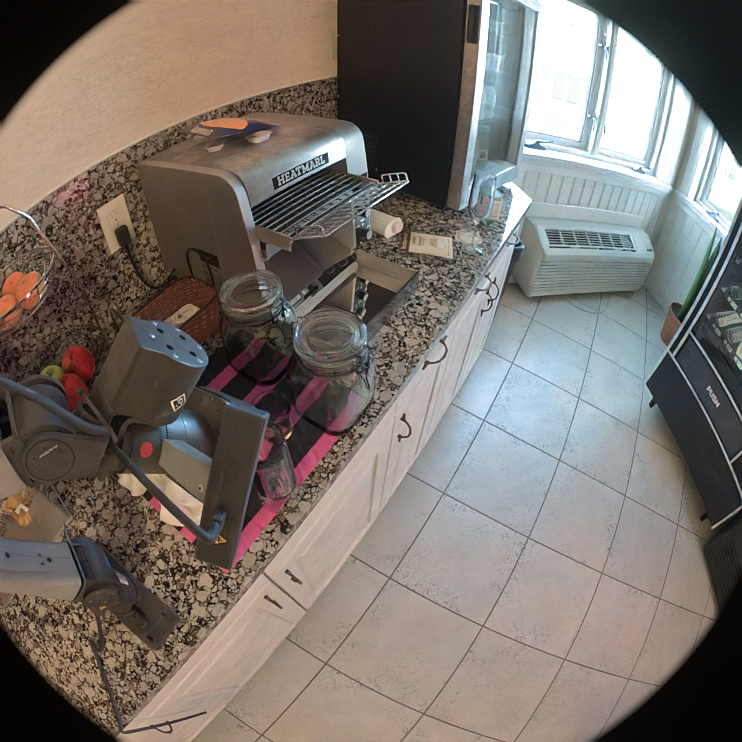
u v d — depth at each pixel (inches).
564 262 77.10
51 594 10.95
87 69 16.26
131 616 16.30
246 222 22.96
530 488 59.49
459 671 41.62
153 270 33.21
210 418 14.16
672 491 56.33
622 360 77.40
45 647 13.52
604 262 78.97
